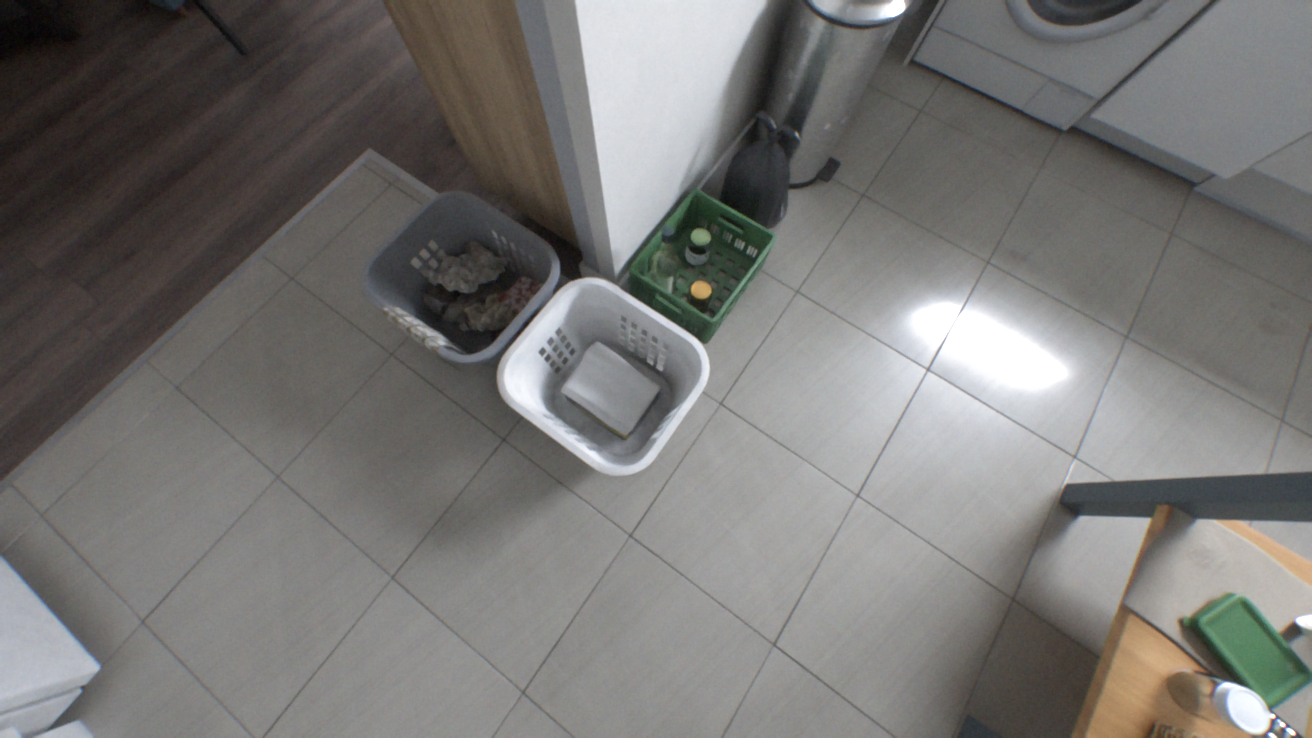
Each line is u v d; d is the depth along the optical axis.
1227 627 0.834
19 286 1.357
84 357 1.289
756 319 1.316
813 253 1.381
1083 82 1.366
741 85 1.170
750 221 1.216
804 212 1.424
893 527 1.145
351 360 1.284
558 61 0.648
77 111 1.556
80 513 1.163
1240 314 1.314
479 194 1.448
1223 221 1.407
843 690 1.040
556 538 1.141
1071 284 1.345
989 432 1.215
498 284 1.245
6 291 1.353
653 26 0.704
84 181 1.470
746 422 1.227
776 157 1.147
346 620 1.088
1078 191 1.442
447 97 0.986
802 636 1.073
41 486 1.184
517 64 0.742
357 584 1.111
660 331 1.052
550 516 1.156
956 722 1.021
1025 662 1.056
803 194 1.444
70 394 1.257
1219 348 1.283
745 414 1.233
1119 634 0.854
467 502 1.167
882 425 1.223
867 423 1.225
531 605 1.096
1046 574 1.111
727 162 1.417
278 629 1.083
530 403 1.063
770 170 1.165
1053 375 1.262
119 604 1.100
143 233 1.410
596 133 0.741
